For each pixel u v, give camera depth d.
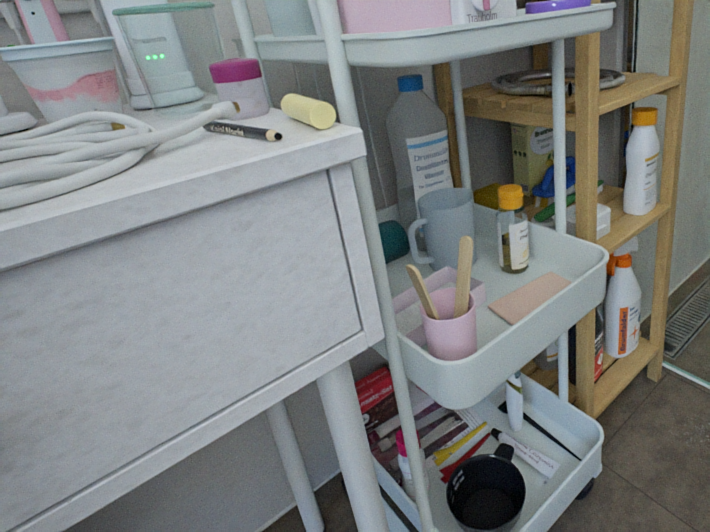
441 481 0.751
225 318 0.291
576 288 0.563
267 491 0.833
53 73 0.368
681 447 0.911
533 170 0.984
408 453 0.562
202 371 0.289
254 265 0.296
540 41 0.421
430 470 0.770
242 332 0.301
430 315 0.487
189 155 0.288
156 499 0.704
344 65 0.388
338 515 0.852
